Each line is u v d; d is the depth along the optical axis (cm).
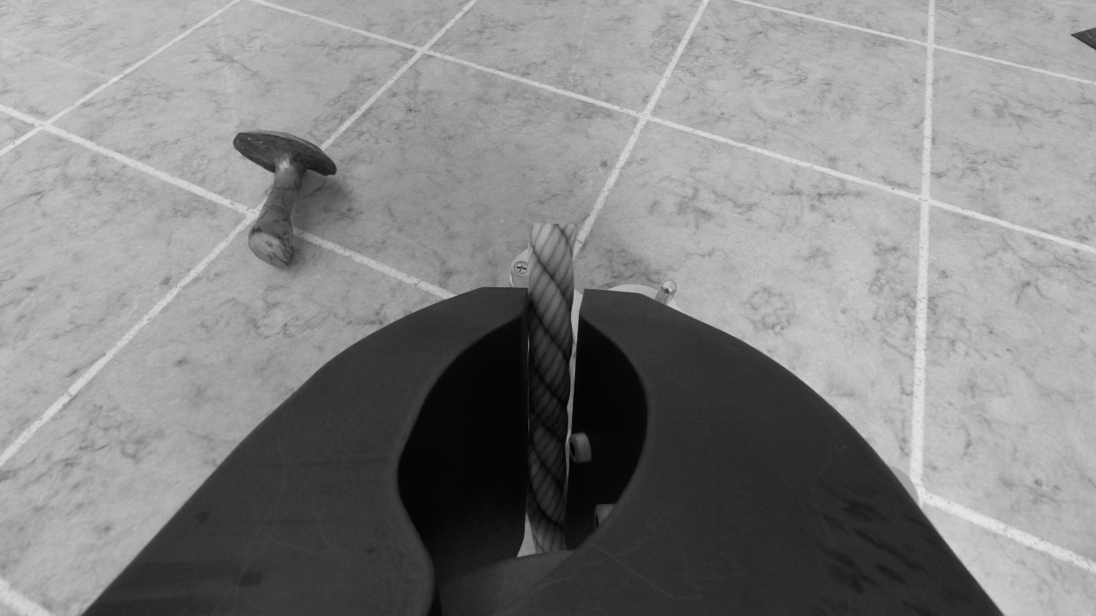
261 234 15.9
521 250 17.8
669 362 5.7
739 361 5.9
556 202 19.1
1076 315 16.6
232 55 24.1
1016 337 16.1
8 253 17.4
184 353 15.4
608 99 22.6
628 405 5.9
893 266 17.6
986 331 16.2
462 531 6.9
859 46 25.3
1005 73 24.2
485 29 25.7
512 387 8.1
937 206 19.3
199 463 13.6
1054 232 18.6
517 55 24.4
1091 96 23.2
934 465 13.9
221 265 17.3
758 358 6.0
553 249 9.2
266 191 19.2
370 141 20.9
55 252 17.5
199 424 14.2
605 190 19.5
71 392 14.7
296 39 24.9
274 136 16.0
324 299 16.6
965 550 12.7
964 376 15.4
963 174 20.3
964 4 27.7
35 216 18.4
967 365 15.6
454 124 21.5
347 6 26.7
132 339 15.7
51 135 20.8
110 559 12.3
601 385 7.1
